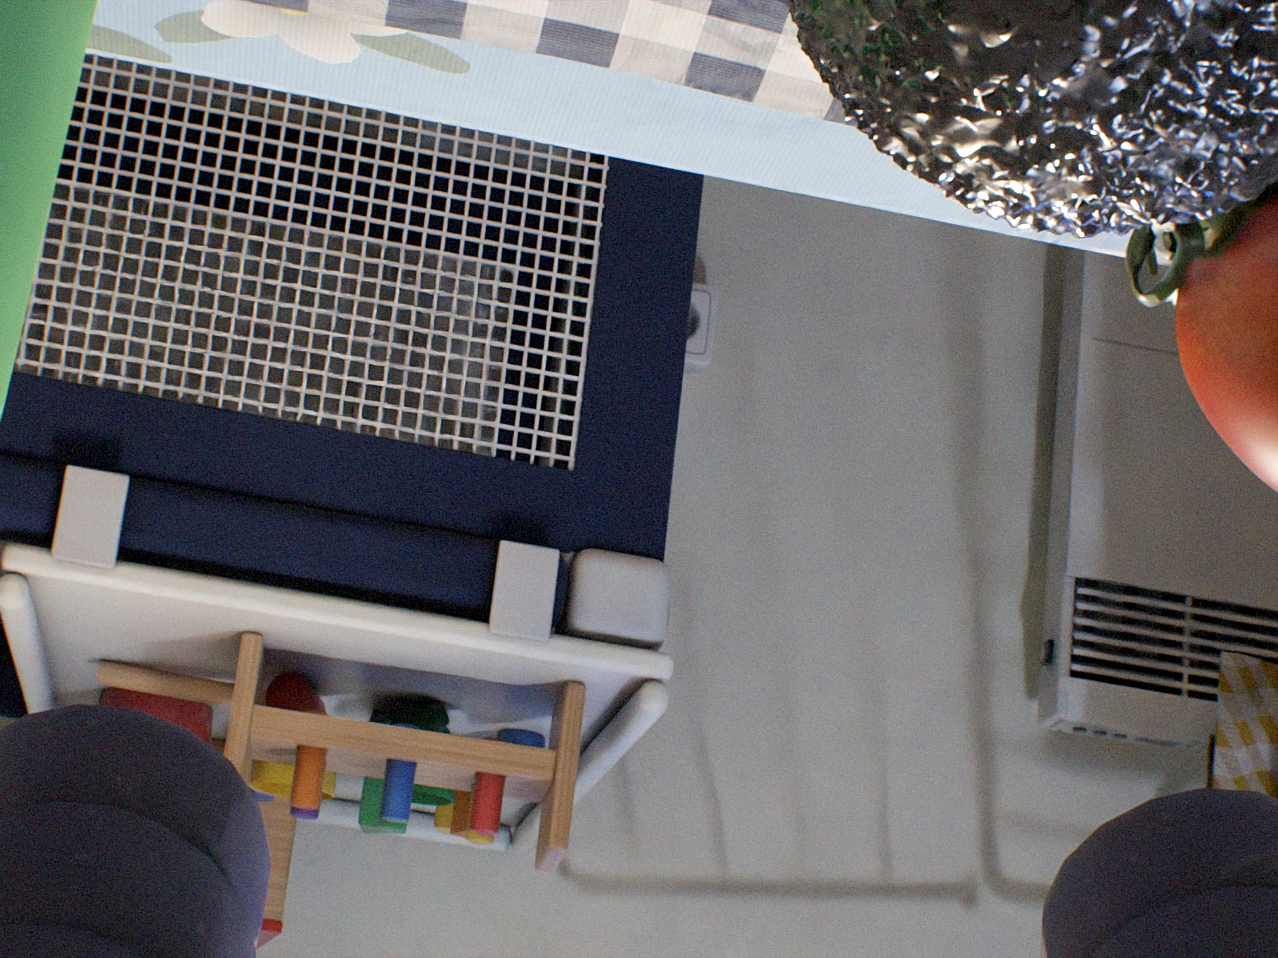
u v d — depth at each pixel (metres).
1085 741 2.332
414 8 0.468
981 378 2.407
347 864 2.176
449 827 2.028
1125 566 2.285
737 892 2.234
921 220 2.439
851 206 2.428
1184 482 2.318
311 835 2.176
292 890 2.161
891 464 2.367
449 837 2.154
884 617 2.326
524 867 2.204
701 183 1.679
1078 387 2.323
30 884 0.091
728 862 2.239
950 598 2.344
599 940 2.200
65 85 0.313
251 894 0.099
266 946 2.145
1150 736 2.269
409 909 2.176
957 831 2.287
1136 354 2.342
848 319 2.397
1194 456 2.327
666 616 1.594
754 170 0.519
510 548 1.572
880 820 2.276
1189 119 0.259
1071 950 0.102
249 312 2.287
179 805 0.097
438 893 2.184
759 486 2.337
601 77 0.488
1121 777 2.330
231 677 1.733
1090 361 2.332
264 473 1.571
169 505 1.547
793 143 0.505
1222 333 0.458
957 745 2.308
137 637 1.649
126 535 1.538
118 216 2.287
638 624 1.584
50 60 0.302
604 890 2.212
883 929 2.250
